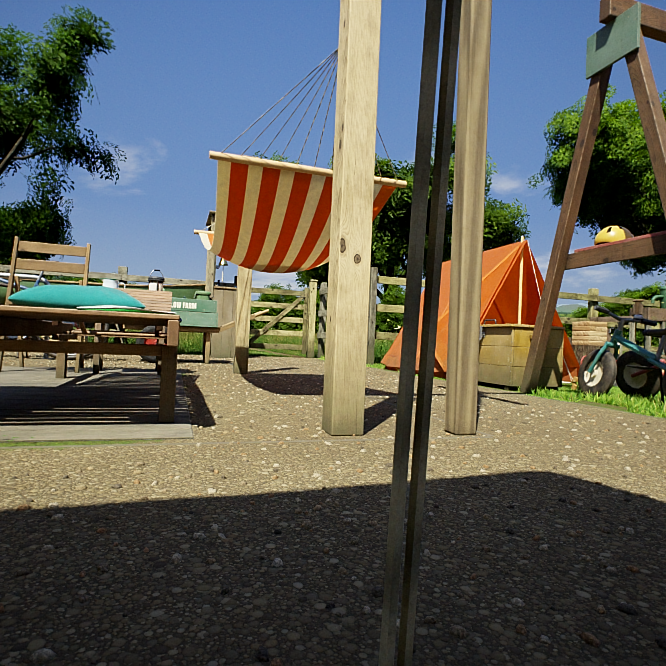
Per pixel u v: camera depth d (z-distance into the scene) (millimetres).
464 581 567
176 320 1304
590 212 18807
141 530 667
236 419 1619
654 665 429
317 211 2083
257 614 481
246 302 3679
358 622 475
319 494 866
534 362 3028
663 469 1170
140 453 1105
